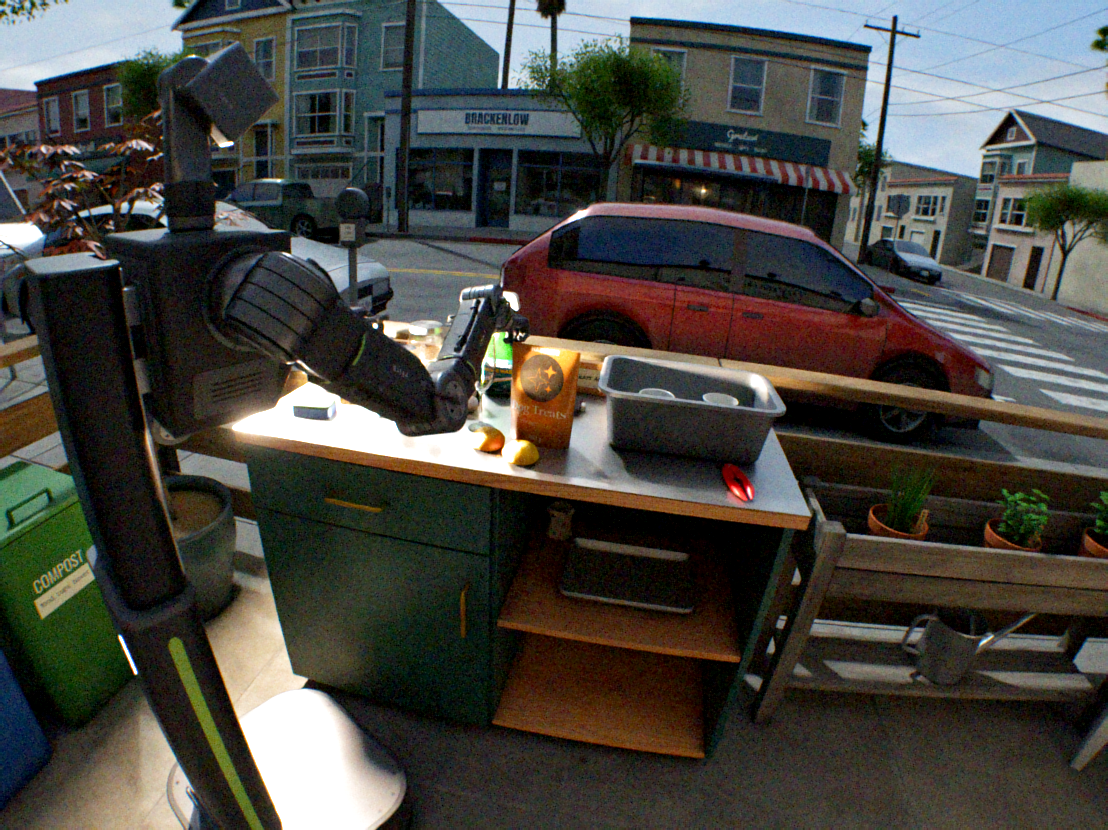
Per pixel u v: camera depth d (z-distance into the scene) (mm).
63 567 1166
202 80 529
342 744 1109
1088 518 1346
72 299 465
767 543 1143
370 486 1159
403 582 1242
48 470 1268
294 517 1238
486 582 1194
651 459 1182
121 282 539
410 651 1327
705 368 1355
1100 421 1385
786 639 1373
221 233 587
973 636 1336
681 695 1500
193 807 901
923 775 1284
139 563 591
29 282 510
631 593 1364
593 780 1322
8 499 1117
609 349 1613
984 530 1327
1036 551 1213
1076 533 1370
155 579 613
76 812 1005
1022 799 1165
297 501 1218
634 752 1409
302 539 1258
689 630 1255
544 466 1123
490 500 1119
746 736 1456
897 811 1190
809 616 1331
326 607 1330
